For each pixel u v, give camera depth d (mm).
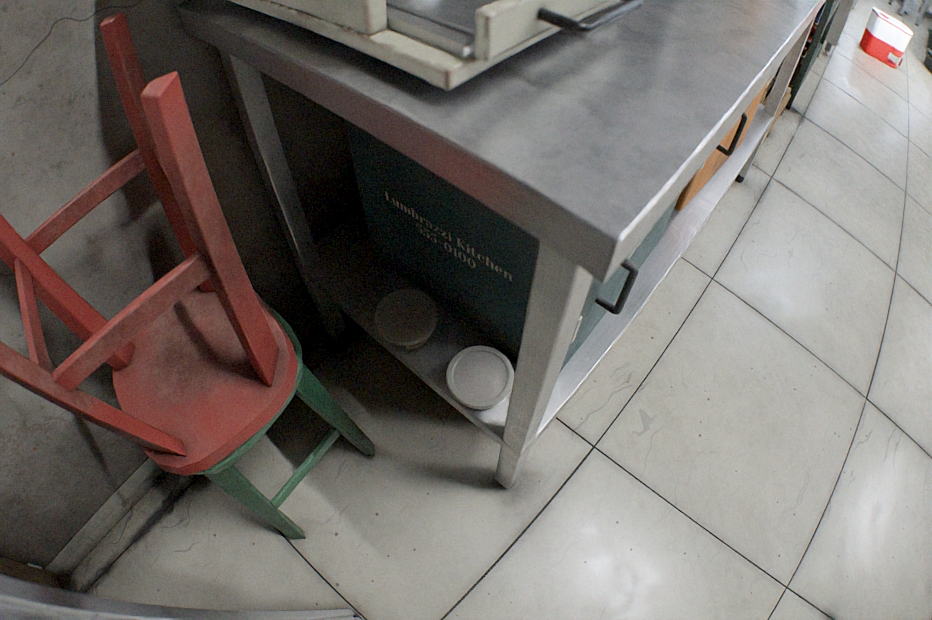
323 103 399
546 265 396
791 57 1116
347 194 1022
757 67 402
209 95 626
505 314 770
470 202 631
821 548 917
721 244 1398
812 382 1157
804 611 836
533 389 570
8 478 582
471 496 1019
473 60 325
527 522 990
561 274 390
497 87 352
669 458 1062
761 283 1326
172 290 399
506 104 341
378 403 1126
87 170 521
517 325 768
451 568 935
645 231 325
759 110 1303
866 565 873
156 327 658
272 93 719
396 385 1151
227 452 583
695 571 919
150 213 655
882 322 1262
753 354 1204
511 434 733
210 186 375
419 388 1149
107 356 375
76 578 814
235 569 899
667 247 997
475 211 637
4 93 349
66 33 381
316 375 1158
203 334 655
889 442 1049
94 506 826
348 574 918
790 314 1272
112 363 598
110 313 678
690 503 1004
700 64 392
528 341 502
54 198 494
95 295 635
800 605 846
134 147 569
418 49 329
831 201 1539
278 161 735
